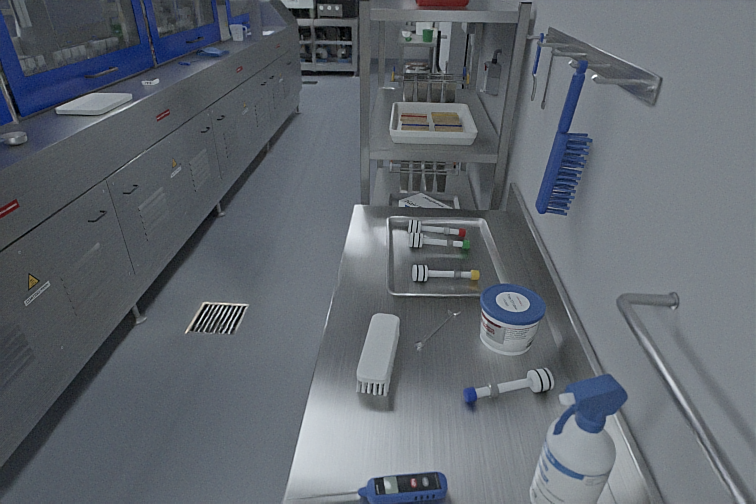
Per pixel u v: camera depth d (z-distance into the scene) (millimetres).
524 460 778
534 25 1383
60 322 1815
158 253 2566
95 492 1665
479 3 1637
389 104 2163
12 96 1965
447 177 2557
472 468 764
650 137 700
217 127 3244
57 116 2046
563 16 1124
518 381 889
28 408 1700
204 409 1978
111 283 2126
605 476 619
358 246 1362
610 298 809
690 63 609
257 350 2282
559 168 932
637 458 670
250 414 1959
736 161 517
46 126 1922
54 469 1739
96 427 1898
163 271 2858
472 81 2400
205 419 1935
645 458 675
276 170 4265
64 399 2017
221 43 3932
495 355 986
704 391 553
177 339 2344
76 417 1938
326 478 748
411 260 1297
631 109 763
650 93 696
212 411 1970
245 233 3268
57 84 2145
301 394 2052
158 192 2490
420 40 5357
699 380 563
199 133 2965
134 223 2288
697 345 570
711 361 543
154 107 2423
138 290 2385
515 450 793
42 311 1720
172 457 1786
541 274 1139
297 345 2314
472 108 2115
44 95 2071
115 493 1663
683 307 601
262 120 4238
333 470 759
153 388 2074
